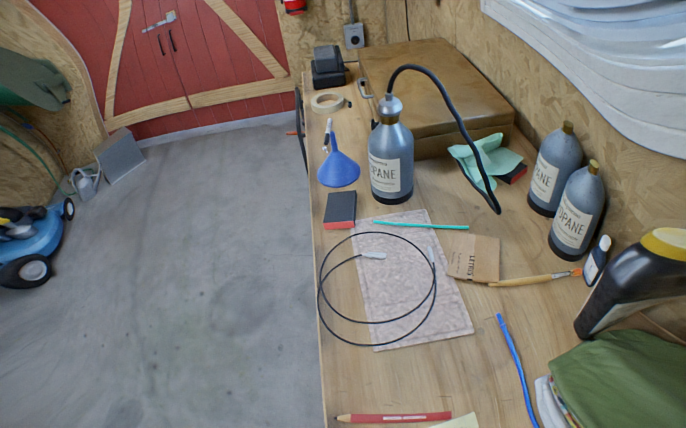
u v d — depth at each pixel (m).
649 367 0.450
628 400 0.425
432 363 0.551
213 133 2.980
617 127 0.493
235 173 2.525
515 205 0.765
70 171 3.006
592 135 0.612
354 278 0.686
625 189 0.516
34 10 2.176
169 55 2.605
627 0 0.519
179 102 2.870
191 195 2.410
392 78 0.651
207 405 1.375
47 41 2.201
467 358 0.547
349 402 0.524
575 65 0.582
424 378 0.535
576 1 0.586
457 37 1.278
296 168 2.472
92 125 2.741
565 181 0.653
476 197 0.798
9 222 1.978
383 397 0.523
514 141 0.926
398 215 0.784
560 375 0.450
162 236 2.156
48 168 2.491
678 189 0.448
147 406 1.341
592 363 0.453
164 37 2.491
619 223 0.544
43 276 1.952
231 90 2.855
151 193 2.493
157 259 2.022
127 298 1.835
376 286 0.662
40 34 2.179
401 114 0.891
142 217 2.315
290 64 2.655
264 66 2.771
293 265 1.863
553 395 0.442
